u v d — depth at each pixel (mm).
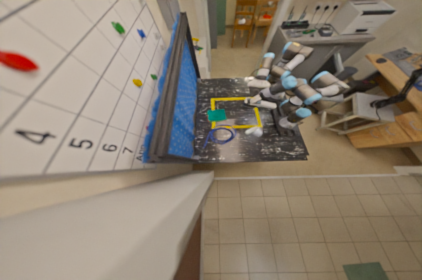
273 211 1320
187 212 289
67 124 261
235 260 1148
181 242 235
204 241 1217
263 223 1274
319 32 1347
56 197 250
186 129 691
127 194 319
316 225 1256
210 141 887
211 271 1117
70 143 265
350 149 1621
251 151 845
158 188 393
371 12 1136
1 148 181
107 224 156
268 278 1089
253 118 972
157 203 238
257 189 1423
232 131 902
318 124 1808
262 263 1135
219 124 952
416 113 1088
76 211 204
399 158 1553
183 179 620
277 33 1499
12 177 188
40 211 208
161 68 722
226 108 1024
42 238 128
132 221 163
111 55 379
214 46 2722
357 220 1268
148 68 583
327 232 1228
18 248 113
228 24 3138
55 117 242
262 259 1147
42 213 199
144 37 536
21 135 200
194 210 363
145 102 547
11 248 113
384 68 1296
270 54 590
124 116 421
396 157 1559
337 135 1719
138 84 482
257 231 1244
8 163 186
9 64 187
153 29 647
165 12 783
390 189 1394
